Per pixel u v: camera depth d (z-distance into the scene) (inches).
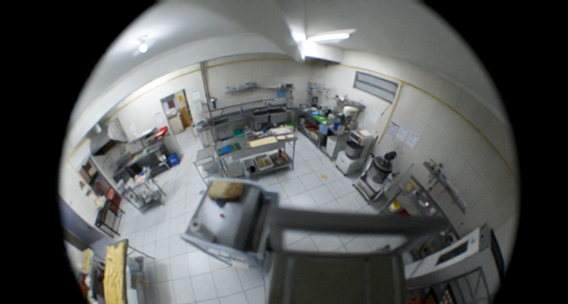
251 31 47.18
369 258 29.48
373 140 106.27
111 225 58.57
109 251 27.87
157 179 114.39
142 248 63.43
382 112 85.25
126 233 65.82
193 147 154.99
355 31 34.17
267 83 126.94
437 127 47.65
